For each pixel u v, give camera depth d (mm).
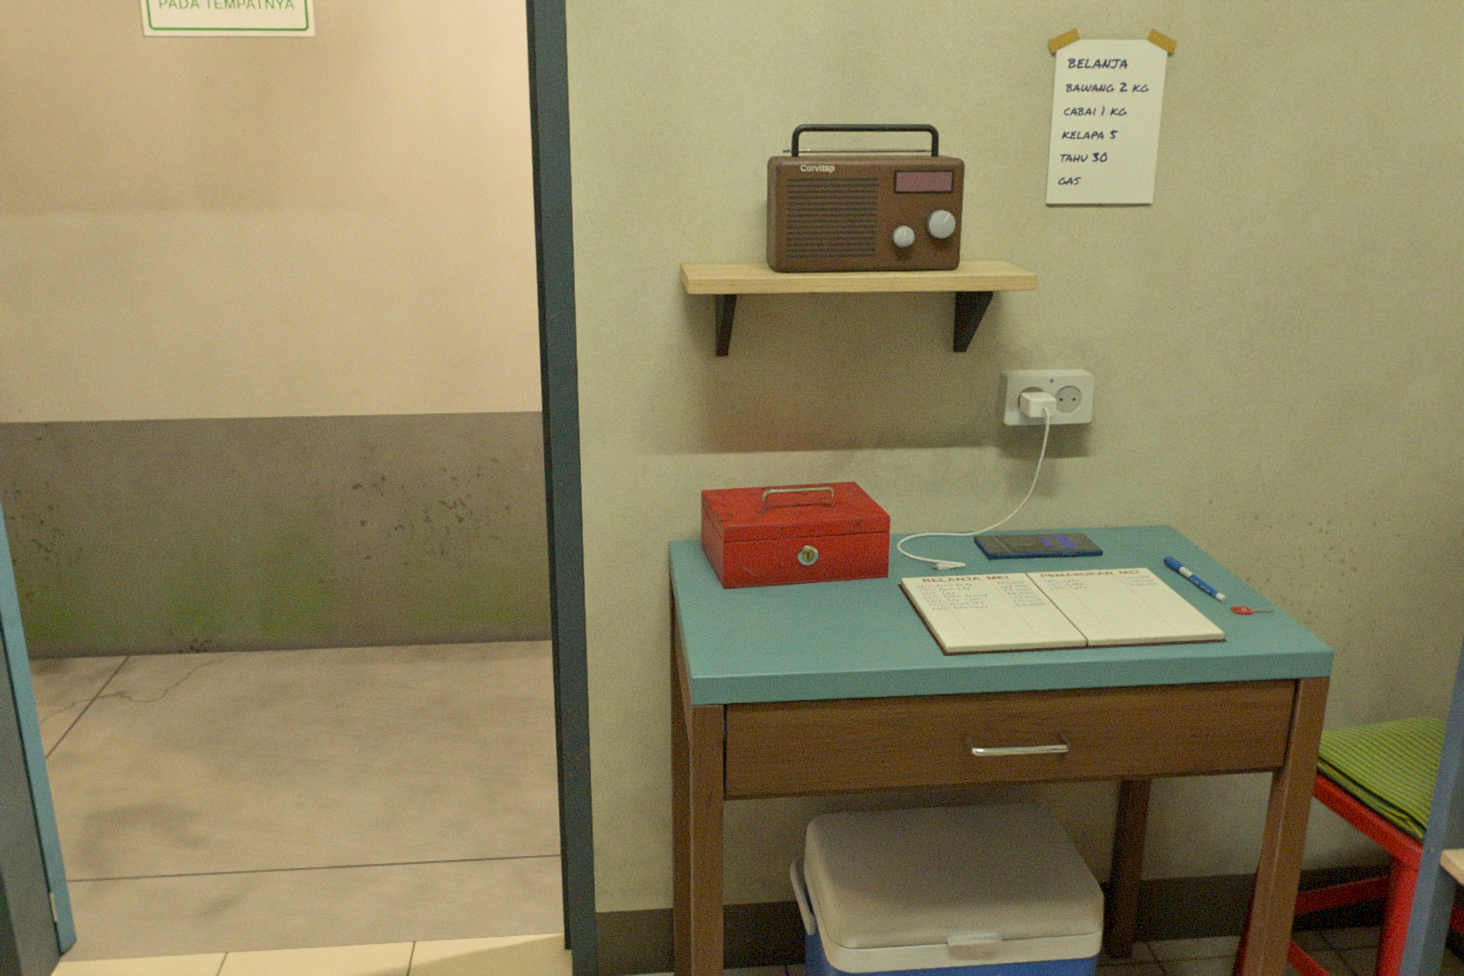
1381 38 1729
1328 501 1925
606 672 1887
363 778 2628
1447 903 1520
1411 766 1733
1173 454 1877
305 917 2185
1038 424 1803
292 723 2855
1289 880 1567
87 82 2797
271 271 2954
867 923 1646
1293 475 1907
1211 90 1726
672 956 2044
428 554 3192
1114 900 2064
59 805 2523
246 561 3150
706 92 1661
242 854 2365
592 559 1833
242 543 3136
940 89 1690
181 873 2306
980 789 2011
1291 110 1745
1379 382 1877
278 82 2837
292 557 3159
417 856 2361
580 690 1892
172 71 2808
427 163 2919
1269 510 1920
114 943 2115
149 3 2761
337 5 2803
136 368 2987
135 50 2788
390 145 2900
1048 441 1851
